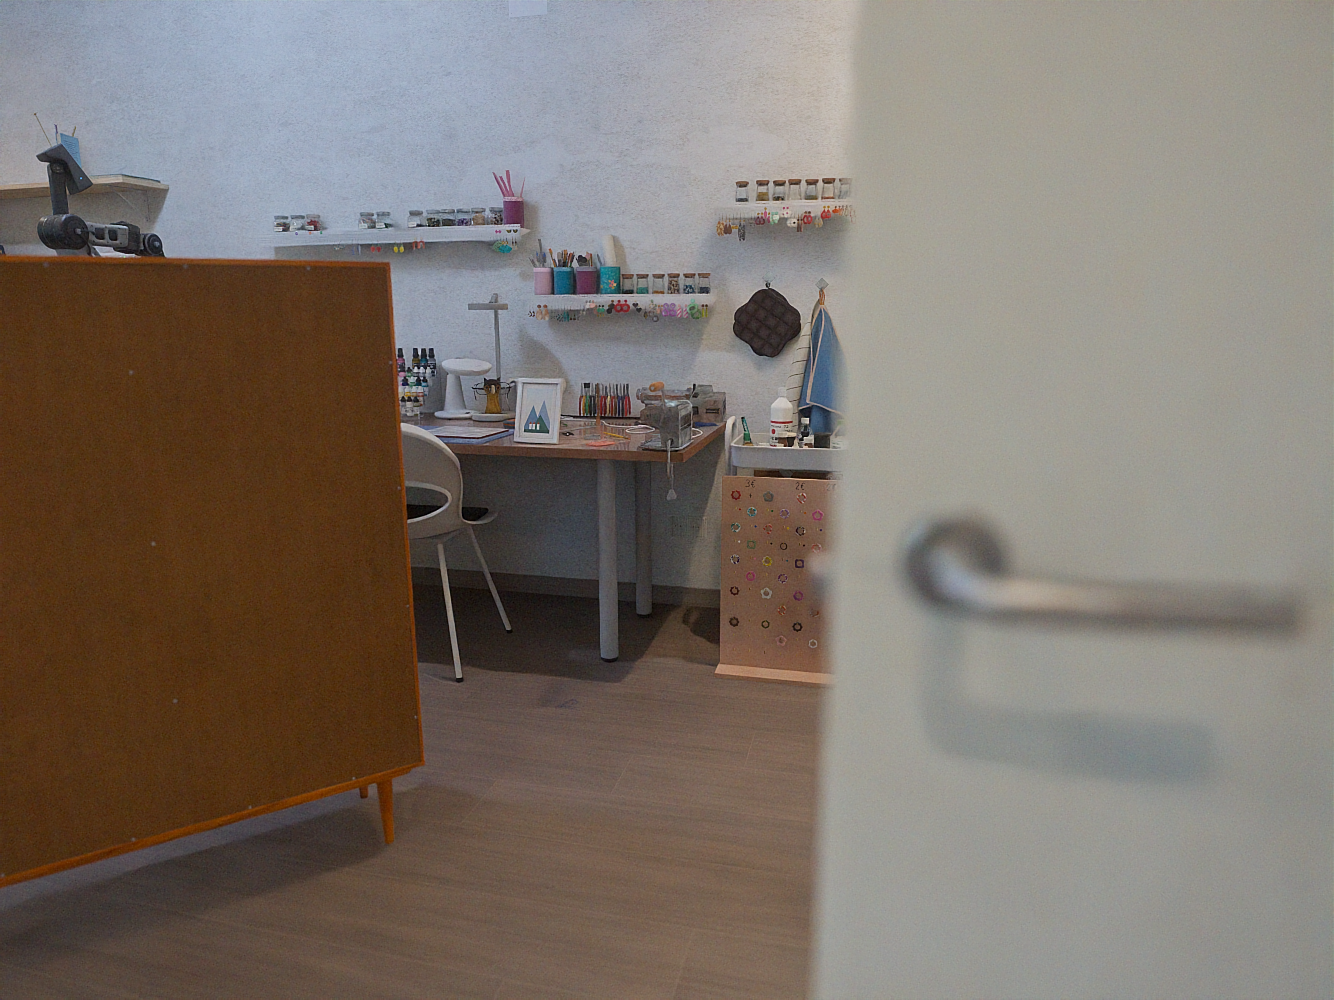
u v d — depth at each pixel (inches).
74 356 54.60
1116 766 16.57
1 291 51.93
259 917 64.83
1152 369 14.98
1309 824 16.05
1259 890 16.50
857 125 15.13
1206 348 14.73
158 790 61.91
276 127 134.61
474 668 110.78
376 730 70.32
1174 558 15.56
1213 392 14.86
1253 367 14.64
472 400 136.30
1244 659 15.67
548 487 136.30
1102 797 16.75
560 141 124.52
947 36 14.54
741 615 108.52
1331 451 14.66
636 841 74.57
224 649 62.77
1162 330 14.82
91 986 57.74
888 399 16.01
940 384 15.76
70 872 69.73
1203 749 16.16
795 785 83.36
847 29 112.51
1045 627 16.29
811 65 114.47
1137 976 17.38
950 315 15.48
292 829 76.07
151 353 56.95
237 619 62.91
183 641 61.14
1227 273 14.43
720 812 78.89
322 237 132.34
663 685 105.76
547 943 62.38
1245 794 16.18
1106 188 14.54
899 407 16.00
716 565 132.34
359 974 59.27
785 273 120.91
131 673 59.63
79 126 143.12
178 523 59.65
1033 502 15.86
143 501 58.22
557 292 125.88
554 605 134.44
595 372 130.53
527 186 127.06
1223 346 14.67
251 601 63.23
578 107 122.90
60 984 57.85
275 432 62.11
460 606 133.99
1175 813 16.53
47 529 55.43
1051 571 16.06
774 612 107.40
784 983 58.56
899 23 14.65
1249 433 14.87
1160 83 14.04
